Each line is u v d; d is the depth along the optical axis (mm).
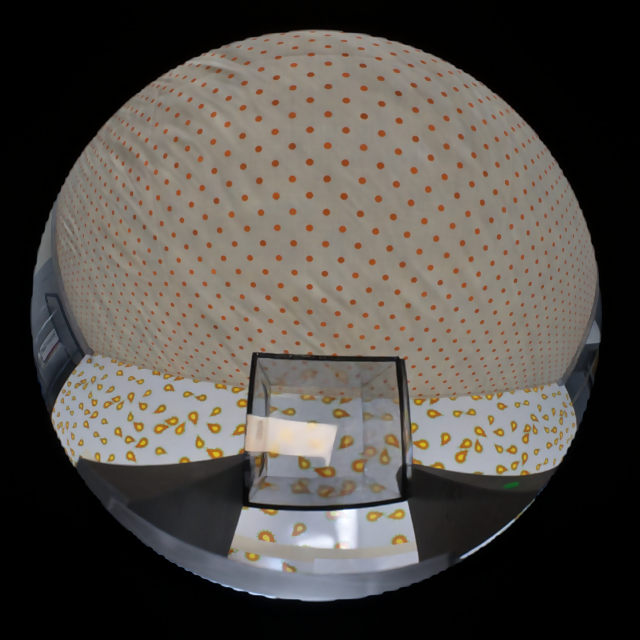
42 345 440
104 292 325
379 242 249
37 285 531
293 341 338
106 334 392
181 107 162
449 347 320
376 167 204
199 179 220
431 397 387
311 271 276
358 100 163
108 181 209
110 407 323
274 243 261
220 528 53
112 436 270
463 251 240
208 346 363
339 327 317
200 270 287
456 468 262
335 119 178
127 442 272
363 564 155
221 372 397
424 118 163
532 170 155
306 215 240
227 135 191
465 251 239
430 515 61
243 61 129
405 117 167
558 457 170
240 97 164
